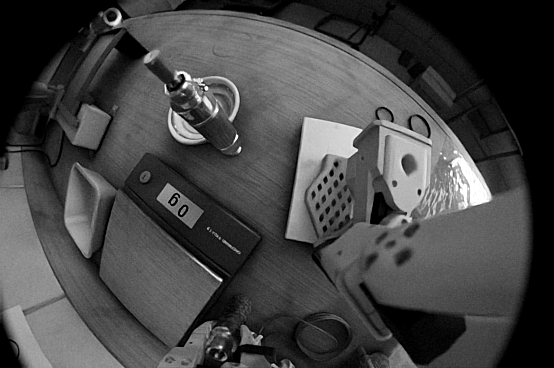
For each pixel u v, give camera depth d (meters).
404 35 0.470
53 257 0.164
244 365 0.072
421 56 0.535
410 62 0.638
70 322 0.139
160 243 0.153
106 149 0.195
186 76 0.056
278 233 0.173
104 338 0.154
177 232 0.158
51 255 0.162
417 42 0.445
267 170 0.164
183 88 0.058
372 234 0.054
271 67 0.141
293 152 0.157
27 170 0.180
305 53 0.130
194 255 0.158
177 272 0.155
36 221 0.162
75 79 0.119
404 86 0.116
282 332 0.193
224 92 0.144
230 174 0.171
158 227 0.152
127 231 0.159
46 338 0.090
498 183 0.611
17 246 0.113
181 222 0.158
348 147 0.133
